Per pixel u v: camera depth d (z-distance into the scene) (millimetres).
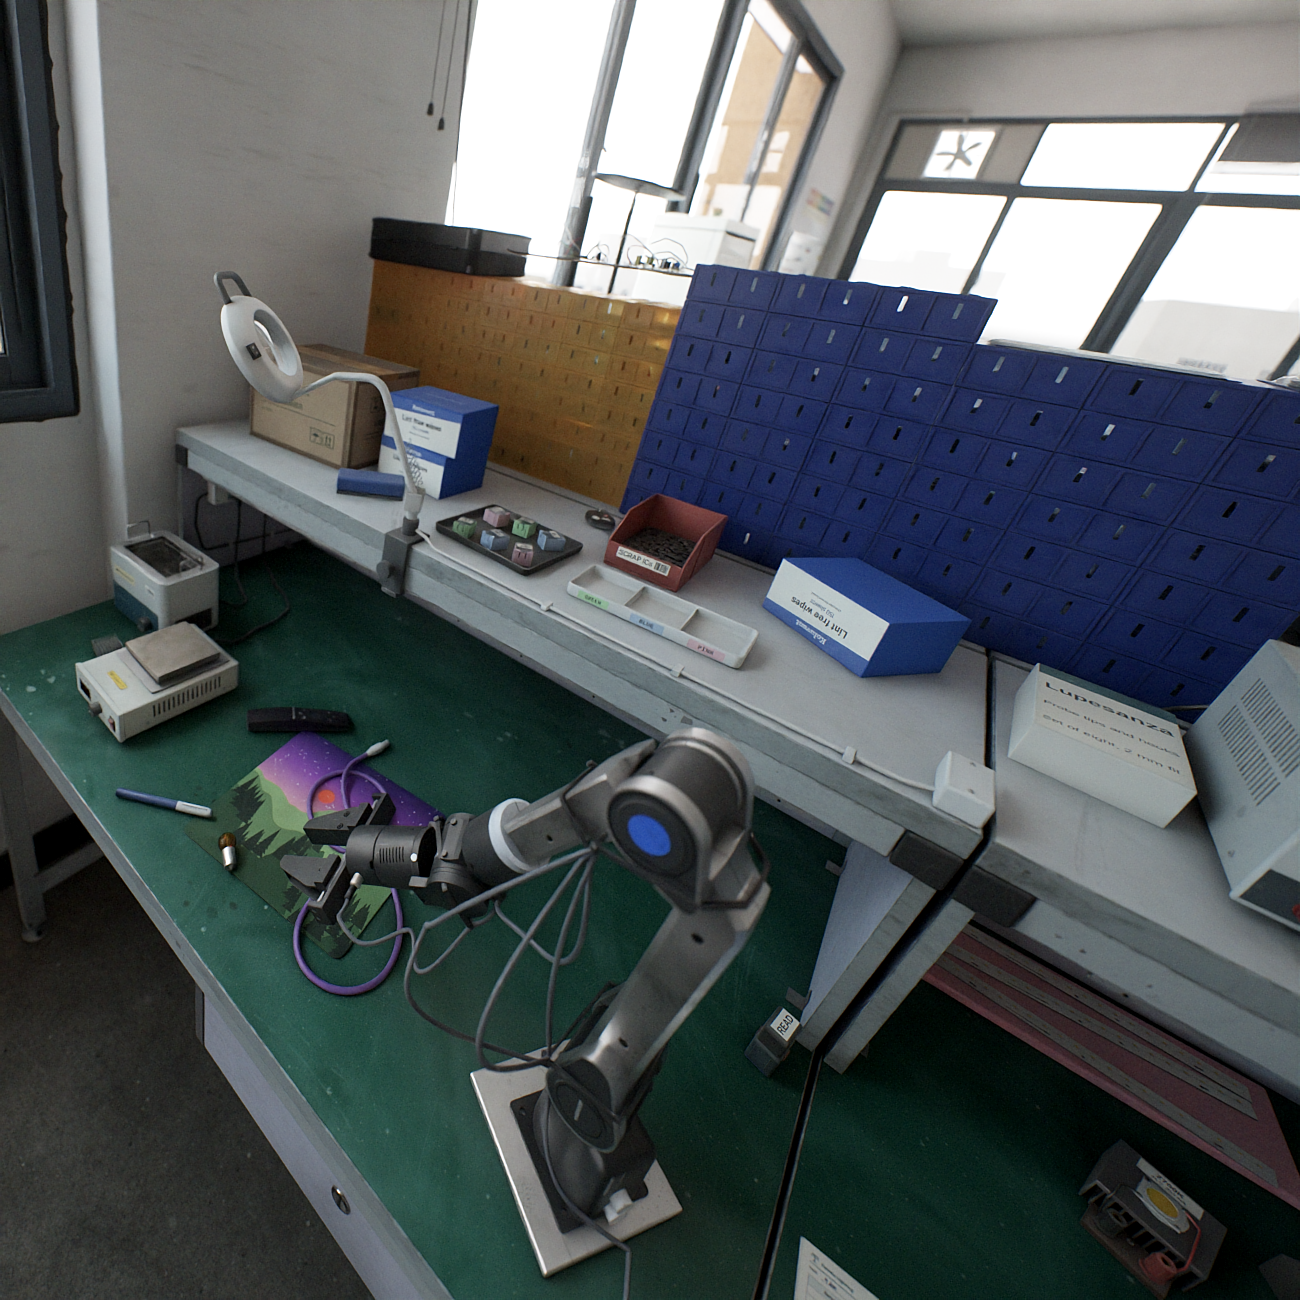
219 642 1198
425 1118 586
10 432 1158
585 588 833
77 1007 1325
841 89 3967
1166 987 473
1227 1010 454
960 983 748
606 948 750
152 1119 1177
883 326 817
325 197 1332
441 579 867
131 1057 1258
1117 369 693
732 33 2658
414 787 937
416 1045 638
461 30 1429
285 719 996
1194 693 714
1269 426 637
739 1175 575
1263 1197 604
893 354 819
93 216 1070
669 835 384
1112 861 516
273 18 1112
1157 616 718
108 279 1088
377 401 1122
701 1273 516
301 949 710
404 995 679
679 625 774
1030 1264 543
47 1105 1178
